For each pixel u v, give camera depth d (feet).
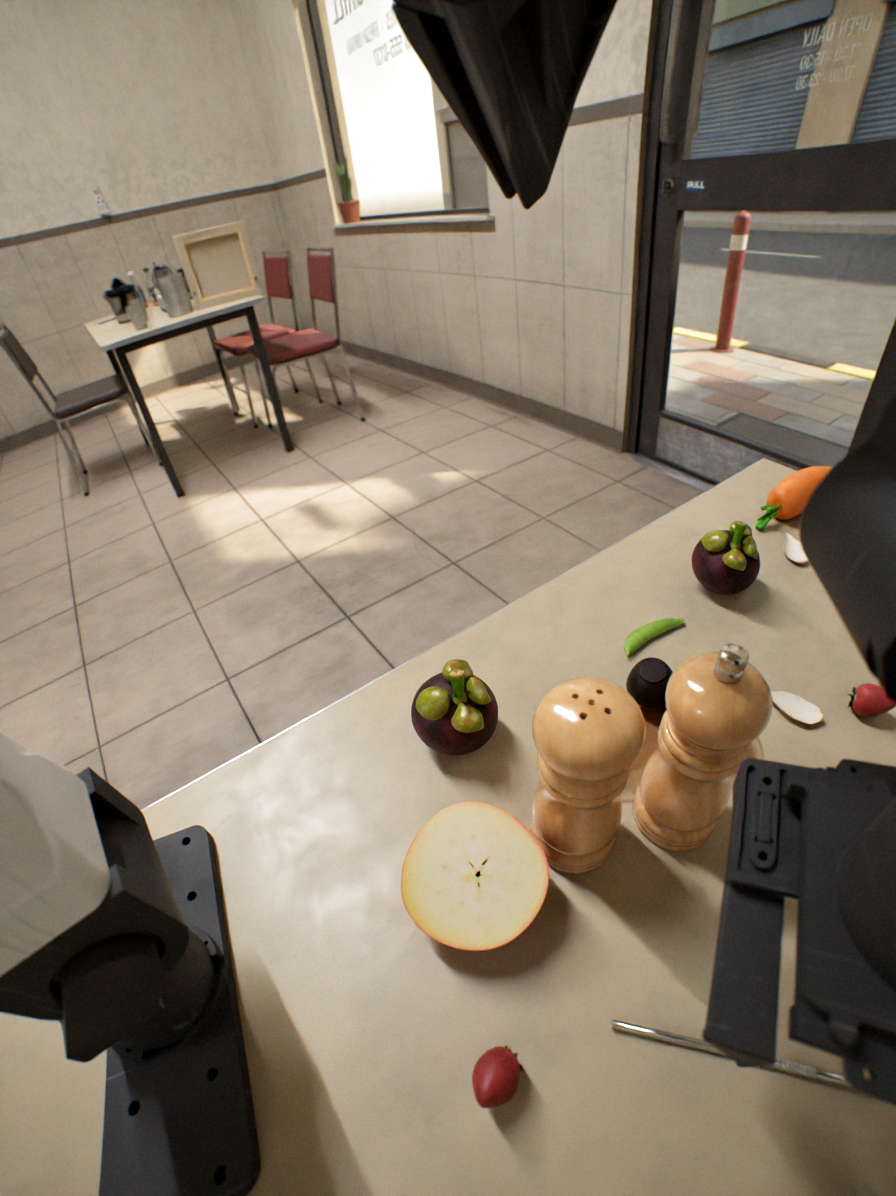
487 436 8.310
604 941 0.902
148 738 4.606
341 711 1.384
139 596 6.283
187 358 13.071
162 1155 0.709
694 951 0.864
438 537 6.359
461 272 8.262
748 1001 0.506
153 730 4.670
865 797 0.536
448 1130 0.725
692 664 0.816
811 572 1.545
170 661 5.335
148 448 10.134
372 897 1.019
